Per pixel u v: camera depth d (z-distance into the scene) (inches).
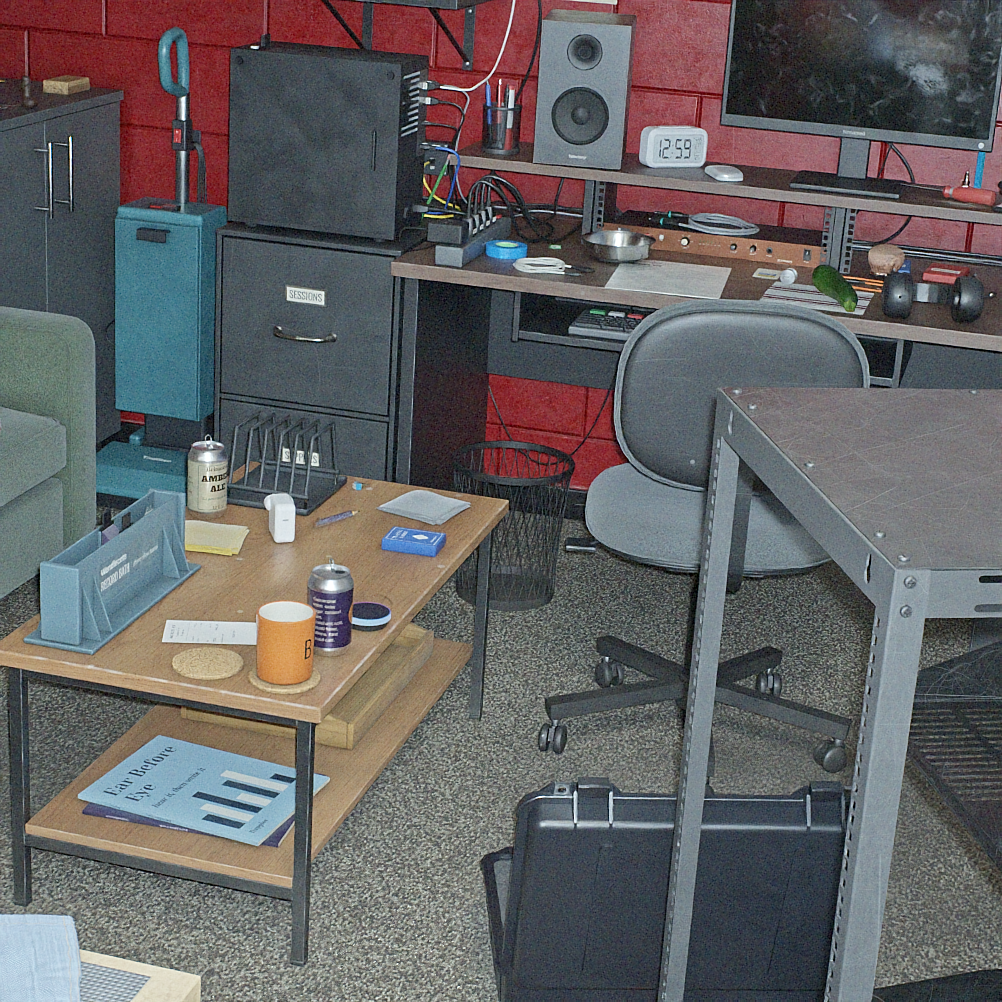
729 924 100.18
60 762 134.10
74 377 152.87
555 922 99.31
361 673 112.33
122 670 109.21
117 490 180.10
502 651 156.12
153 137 186.54
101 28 184.71
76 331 152.59
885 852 65.12
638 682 141.48
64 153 176.07
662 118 172.77
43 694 143.86
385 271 157.62
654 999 106.11
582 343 151.22
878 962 116.58
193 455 131.19
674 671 143.11
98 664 109.76
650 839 96.51
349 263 158.26
